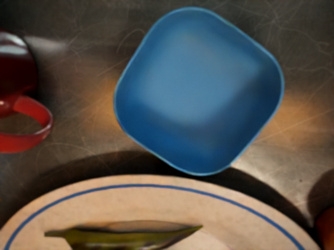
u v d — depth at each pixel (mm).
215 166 181
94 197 221
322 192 221
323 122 206
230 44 180
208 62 196
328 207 224
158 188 212
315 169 216
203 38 188
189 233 226
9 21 207
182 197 213
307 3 185
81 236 227
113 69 209
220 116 205
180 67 199
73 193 220
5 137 149
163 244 225
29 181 244
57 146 232
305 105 203
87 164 234
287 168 218
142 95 204
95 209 225
